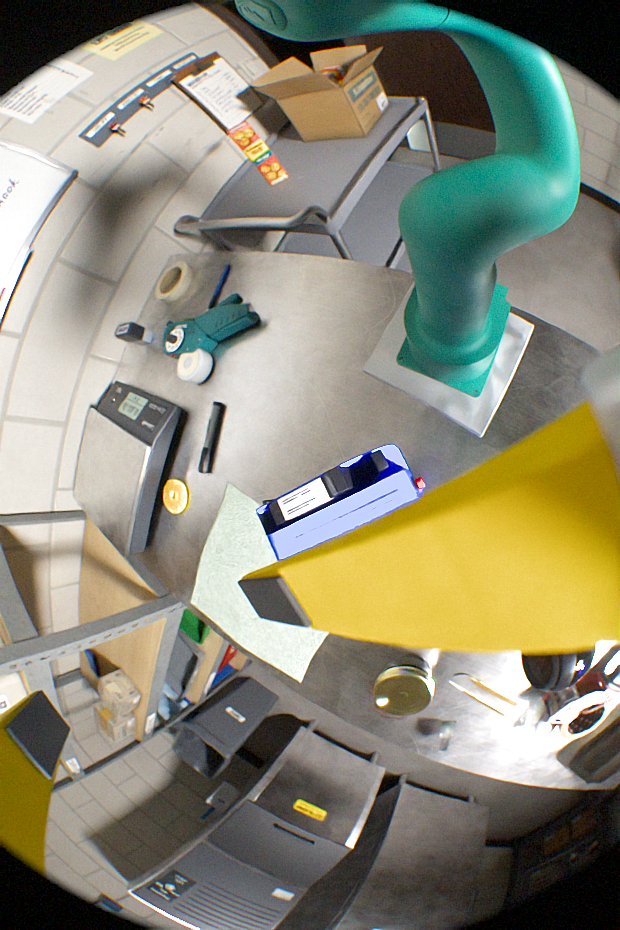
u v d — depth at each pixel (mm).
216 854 446
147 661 687
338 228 502
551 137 54
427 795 912
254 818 643
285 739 1485
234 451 532
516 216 118
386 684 347
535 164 86
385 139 437
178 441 591
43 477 638
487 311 239
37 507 644
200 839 510
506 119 67
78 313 540
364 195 827
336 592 55
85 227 416
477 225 128
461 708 357
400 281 417
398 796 912
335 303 461
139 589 681
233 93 352
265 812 673
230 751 981
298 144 540
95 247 474
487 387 358
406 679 336
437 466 398
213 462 551
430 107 701
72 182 301
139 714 744
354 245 846
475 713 346
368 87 316
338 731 1348
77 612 887
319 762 1054
